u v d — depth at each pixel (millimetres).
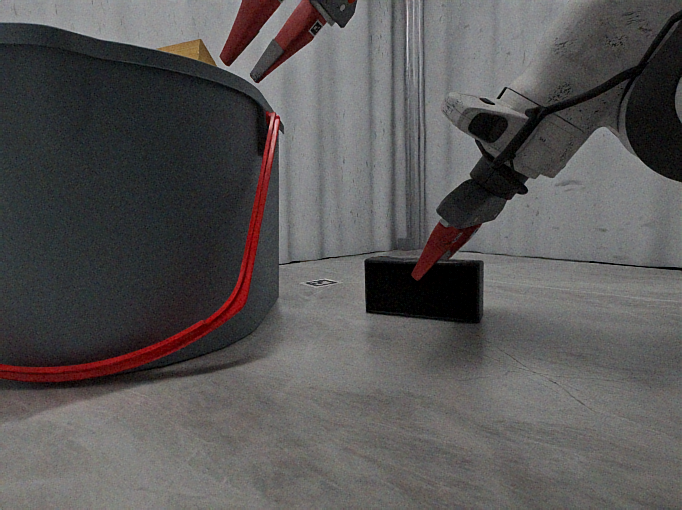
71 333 317
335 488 188
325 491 186
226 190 369
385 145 1134
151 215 320
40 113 281
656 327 404
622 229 784
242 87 368
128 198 310
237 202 384
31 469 213
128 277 319
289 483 193
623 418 240
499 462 203
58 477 205
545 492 182
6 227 303
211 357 361
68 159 293
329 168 1033
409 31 1114
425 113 1152
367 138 1085
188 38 789
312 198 995
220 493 188
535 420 240
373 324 443
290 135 962
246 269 350
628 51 301
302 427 241
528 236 935
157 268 329
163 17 774
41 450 229
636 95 251
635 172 759
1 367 307
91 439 238
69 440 238
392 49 1129
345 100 1049
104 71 291
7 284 315
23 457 224
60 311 313
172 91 318
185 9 782
